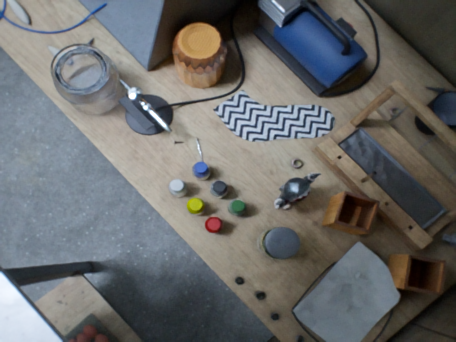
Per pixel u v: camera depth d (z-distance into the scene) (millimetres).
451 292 1077
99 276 1838
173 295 1835
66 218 1867
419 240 1049
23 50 1131
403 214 1057
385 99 915
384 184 1093
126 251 1855
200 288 1841
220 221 1030
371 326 1057
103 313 1588
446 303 1045
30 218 1864
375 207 991
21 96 1934
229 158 1106
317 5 1062
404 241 1077
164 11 930
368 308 1063
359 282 1062
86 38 1140
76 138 1915
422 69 1150
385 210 1057
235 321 1827
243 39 1149
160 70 1133
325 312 1055
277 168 1105
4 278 1005
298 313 1057
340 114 1128
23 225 1859
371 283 1061
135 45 1128
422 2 1033
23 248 1847
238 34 1151
